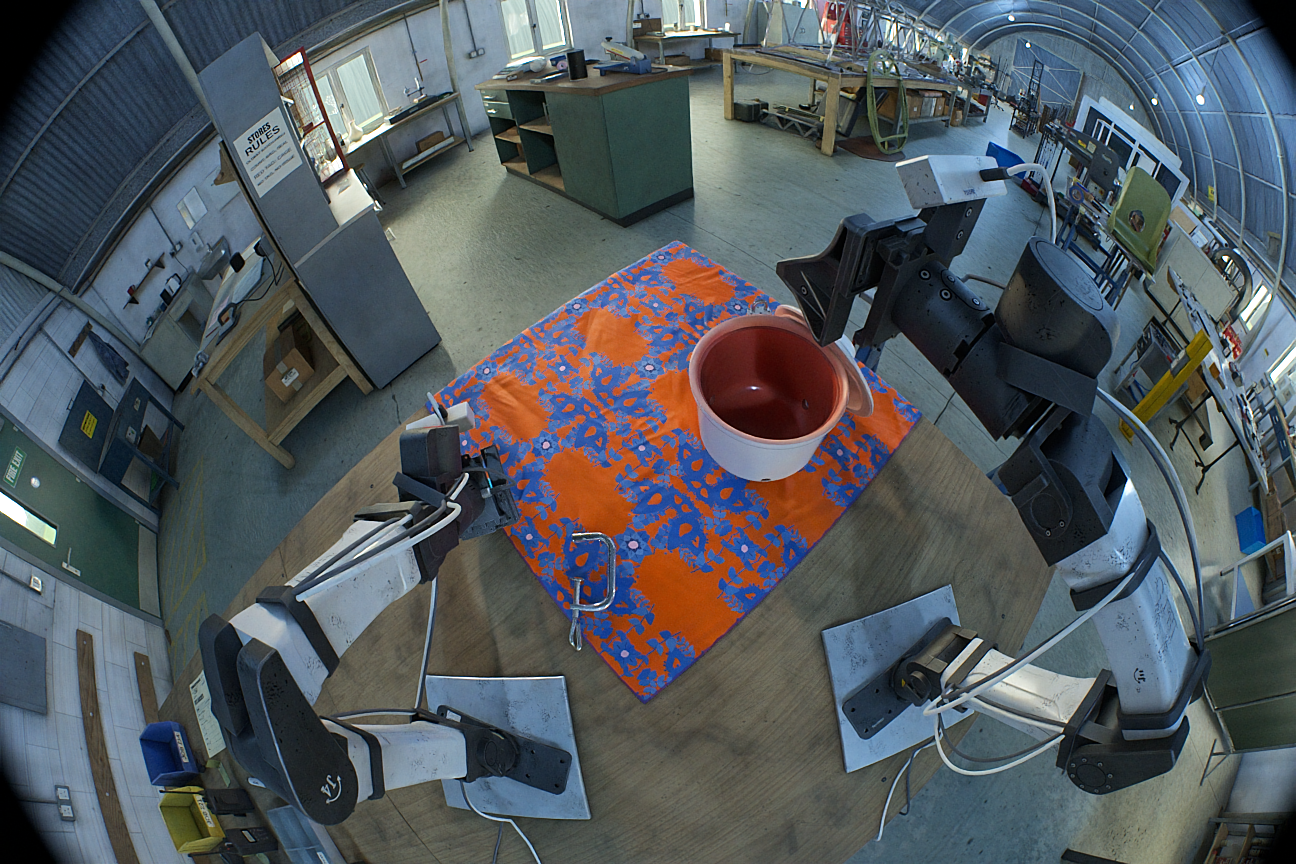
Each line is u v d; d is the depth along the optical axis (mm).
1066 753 138
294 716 127
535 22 3067
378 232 1367
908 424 657
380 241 1404
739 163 2797
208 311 2352
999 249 2304
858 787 393
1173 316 1945
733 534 594
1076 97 5680
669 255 890
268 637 142
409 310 1752
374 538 257
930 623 489
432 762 268
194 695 389
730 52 2672
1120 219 1279
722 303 809
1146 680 83
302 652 165
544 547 601
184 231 1697
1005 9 3946
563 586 572
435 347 2020
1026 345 151
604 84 1567
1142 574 102
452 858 342
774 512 605
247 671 112
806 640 514
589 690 500
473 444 692
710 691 492
